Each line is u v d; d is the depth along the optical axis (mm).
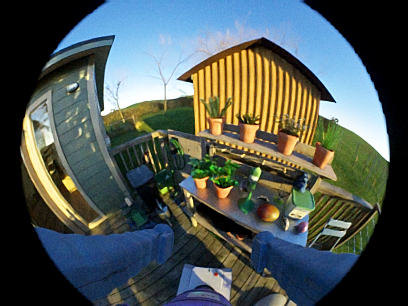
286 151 468
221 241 1046
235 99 1629
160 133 1591
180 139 1281
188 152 1287
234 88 1534
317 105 1034
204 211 1082
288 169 607
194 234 1148
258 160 747
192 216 1076
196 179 718
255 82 1367
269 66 1114
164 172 1937
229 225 890
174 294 423
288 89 1195
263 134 644
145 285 435
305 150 480
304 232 351
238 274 651
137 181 1179
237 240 837
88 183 850
